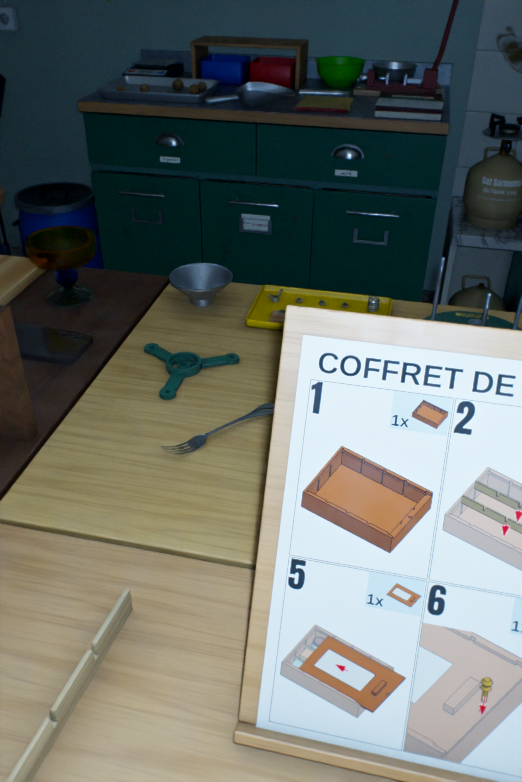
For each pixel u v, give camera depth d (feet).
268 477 1.648
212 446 2.714
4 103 9.553
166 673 1.895
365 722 1.660
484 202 7.705
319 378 1.599
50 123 9.566
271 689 1.699
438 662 1.611
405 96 7.245
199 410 2.913
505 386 1.521
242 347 3.347
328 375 1.594
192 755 1.709
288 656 1.681
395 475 1.587
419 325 1.546
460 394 1.541
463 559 1.577
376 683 1.645
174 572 2.188
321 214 7.484
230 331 3.476
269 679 1.697
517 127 7.449
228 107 7.068
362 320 1.569
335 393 1.595
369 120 6.748
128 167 7.746
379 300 3.619
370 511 1.607
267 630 1.687
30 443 2.720
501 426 1.531
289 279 8.001
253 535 2.323
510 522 1.548
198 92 7.439
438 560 1.588
